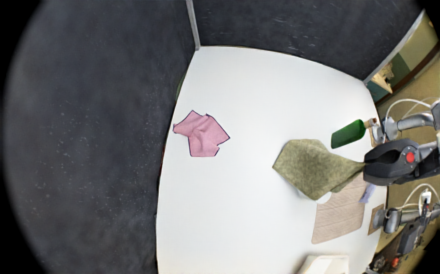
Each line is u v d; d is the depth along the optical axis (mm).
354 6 193
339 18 286
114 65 167
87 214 107
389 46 229
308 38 448
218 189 383
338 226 314
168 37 334
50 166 59
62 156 83
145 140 319
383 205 300
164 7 245
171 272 274
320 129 441
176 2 294
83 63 99
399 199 659
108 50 140
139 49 226
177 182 388
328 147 419
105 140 178
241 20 441
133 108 254
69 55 67
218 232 338
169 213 354
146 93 292
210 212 360
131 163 259
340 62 509
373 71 431
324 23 341
